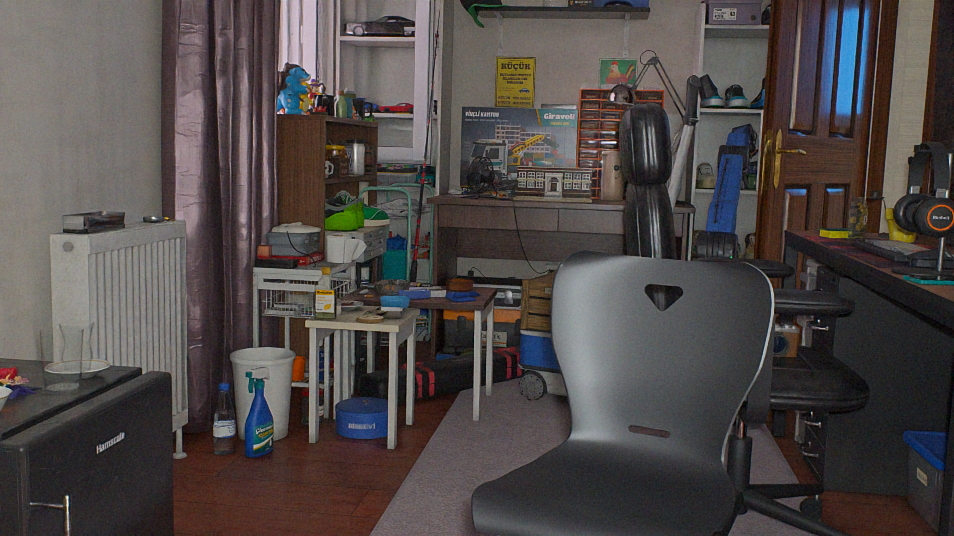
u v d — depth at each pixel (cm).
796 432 308.2
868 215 432.1
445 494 250.1
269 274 315.8
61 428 143.2
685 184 452.1
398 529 226.1
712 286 121.5
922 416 257.4
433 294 326.7
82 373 167.4
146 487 170.8
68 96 226.5
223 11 296.7
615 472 120.9
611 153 428.0
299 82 349.9
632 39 447.4
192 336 285.4
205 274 285.7
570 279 128.3
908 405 257.6
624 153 205.2
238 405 291.5
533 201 401.5
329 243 334.1
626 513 105.8
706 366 120.6
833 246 248.3
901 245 229.7
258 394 277.4
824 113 396.2
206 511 235.4
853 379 203.3
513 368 376.2
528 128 446.6
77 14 228.7
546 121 445.0
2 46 201.2
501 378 372.5
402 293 320.3
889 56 422.5
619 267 127.3
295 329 354.7
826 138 399.8
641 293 125.9
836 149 407.1
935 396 256.3
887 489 261.2
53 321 217.0
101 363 176.0
